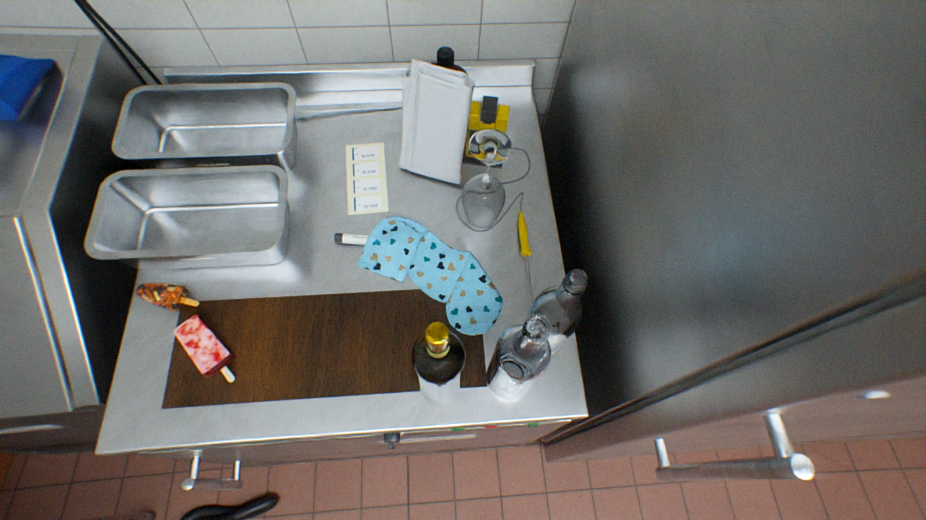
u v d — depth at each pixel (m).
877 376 0.351
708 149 0.542
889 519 1.610
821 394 0.403
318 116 1.079
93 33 1.035
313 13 1.024
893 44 0.330
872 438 1.417
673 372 0.648
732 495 1.616
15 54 0.934
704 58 0.541
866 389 0.368
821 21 0.385
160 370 0.838
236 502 1.553
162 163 0.935
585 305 1.016
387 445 1.105
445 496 1.582
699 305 0.576
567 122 1.079
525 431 1.043
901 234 0.329
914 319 0.323
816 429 0.839
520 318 0.901
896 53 0.328
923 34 0.312
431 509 1.564
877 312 0.359
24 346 0.852
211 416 0.810
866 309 0.368
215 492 1.562
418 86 0.856
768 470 0.515
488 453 1.641
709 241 0.549
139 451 0.795
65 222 0.837
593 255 0.950
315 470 1.599
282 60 1.127
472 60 1.169
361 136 1.061
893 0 0.330
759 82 0.455
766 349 0.478
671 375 0.654
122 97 1.009
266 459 1.214
